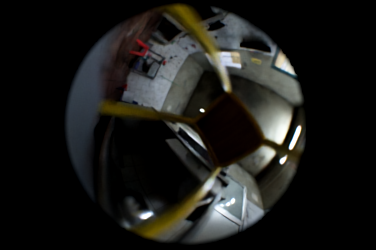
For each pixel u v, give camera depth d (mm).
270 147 121
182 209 92
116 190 124
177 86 2495
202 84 2855
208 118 475
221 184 297
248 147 275
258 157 1183
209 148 420
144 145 923
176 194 399
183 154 450
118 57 251
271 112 980
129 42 220
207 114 482
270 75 548
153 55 1253
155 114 271
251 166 1281
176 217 64
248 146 276
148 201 317
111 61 187
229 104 376
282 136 623
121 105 169
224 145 382
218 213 297
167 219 52
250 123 282
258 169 1058
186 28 55
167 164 487
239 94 1791
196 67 2446
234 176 1076
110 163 202
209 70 2522
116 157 359
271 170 610
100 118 340
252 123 257
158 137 883
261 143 205
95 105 53
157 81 1899
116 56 208
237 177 1051
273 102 886
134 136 740
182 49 1575
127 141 689
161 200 388
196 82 2970
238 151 315
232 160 308
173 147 474
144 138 868
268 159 886
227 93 359
